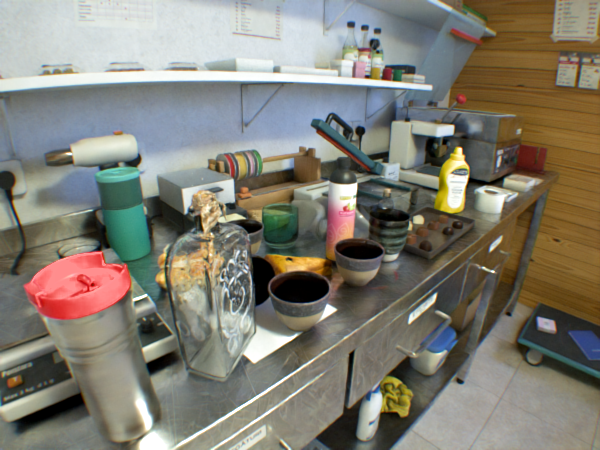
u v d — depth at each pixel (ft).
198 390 1.241
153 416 1.072
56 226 2.415
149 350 1.305
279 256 2.042
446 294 2.429
